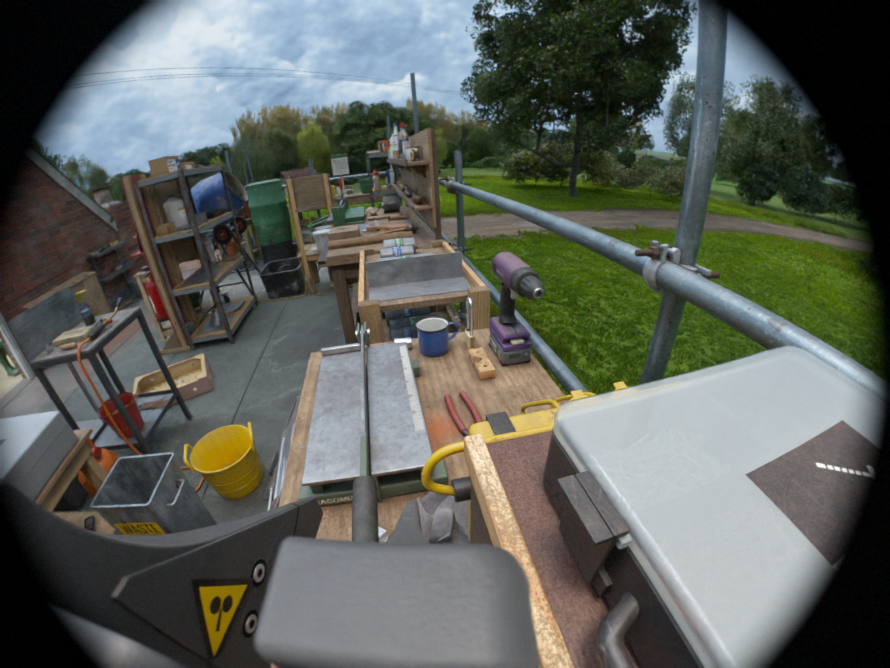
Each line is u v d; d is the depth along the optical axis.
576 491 0.150
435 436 0.694
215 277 2.801
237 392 2.329
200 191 3.149
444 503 0.524
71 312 1.547
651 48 18.776
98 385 2.514
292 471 0.632
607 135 20.503
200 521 1.297
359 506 0.415
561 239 14.922
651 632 0.118
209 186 3.166
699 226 0.543
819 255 13.315
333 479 0.521
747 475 0.140
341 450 0.573
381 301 1.250
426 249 1.823
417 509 0.117
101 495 1.030
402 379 0.737
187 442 1.907
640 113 22.801
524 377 0.843
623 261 0.676
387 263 1.352
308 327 3.141
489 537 0.216
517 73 20.964
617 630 0.120
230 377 2.501
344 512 0.553
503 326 0.890
